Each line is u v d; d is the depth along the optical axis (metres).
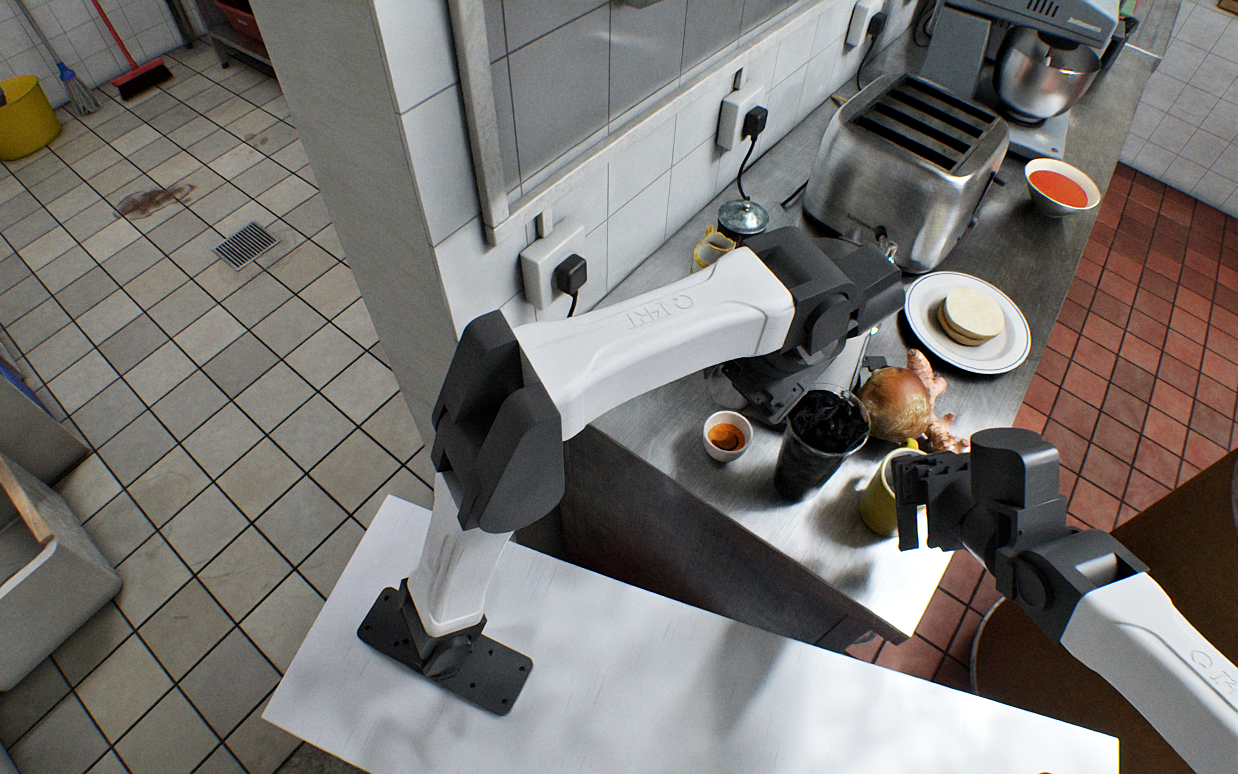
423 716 0.679
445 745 0.663
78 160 2.653
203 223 2.404
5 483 1.432
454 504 0.462
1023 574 0.456
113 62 3.011
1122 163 2.856
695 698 0.701
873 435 0.851
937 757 0.665
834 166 1.015
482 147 0.591
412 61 0.491
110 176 2.580
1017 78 1.196
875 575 0.771
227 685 1.475
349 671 0.701
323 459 1.844
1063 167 1.179
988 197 1.194
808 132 1.283
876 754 0.667
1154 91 2.575
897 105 1.016
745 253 0.462
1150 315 2.282
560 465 0.419
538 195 0.707
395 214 0.641
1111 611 0.395
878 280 0.511
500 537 0.503
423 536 0.797
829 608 0.839
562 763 0.658
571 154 0.739
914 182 0.939
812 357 0.518
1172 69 2.476
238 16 2.747
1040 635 1.295
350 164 0.630
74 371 1.987
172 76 3.053
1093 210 1.194
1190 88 2.476
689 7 0.759
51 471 1.742
